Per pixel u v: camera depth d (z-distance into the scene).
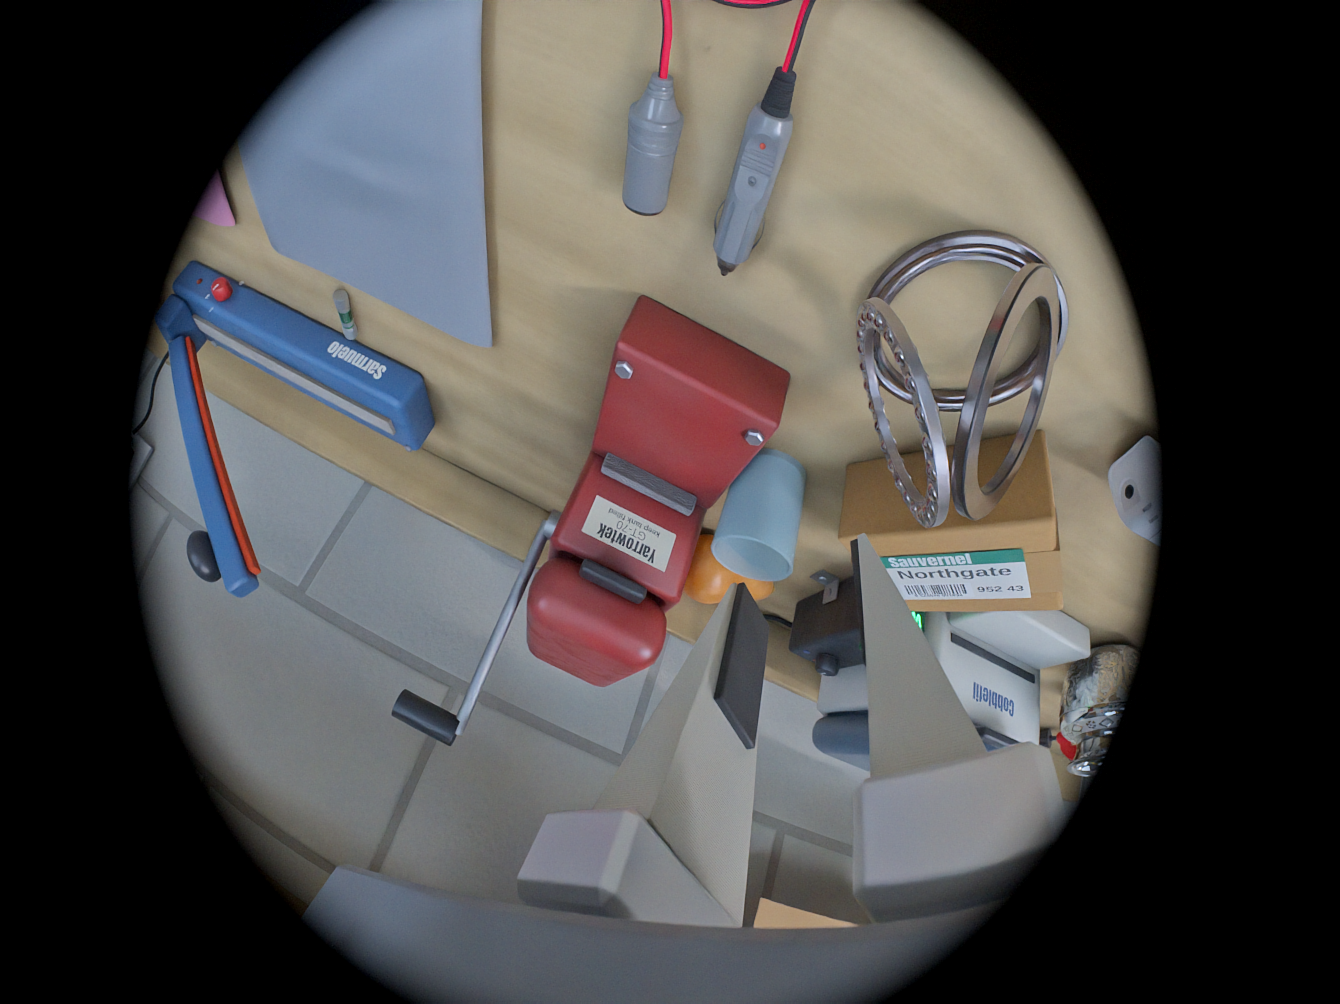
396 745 0.484
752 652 0.097
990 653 0.405
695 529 0.365
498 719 0.523
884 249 0.210
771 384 0.279
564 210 0.257
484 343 0.363
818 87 0.168
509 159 0.242
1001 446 0.259
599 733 0.546
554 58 0.193
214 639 0.469
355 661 0.506
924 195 0.184
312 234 0.322
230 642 0.473
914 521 0.275
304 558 0.534
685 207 0.231
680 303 0.280
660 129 0.183
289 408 0.579
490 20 0.185
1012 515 0.234
